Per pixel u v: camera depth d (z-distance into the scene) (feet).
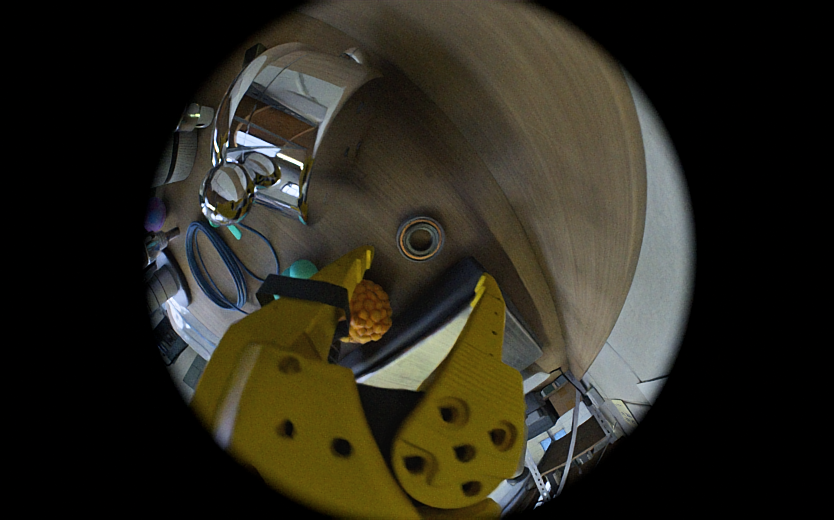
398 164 0.299
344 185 0.297
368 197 0.316
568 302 0.427
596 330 0.311
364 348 0.423
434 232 0.348
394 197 0.326
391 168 0.300
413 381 0.403
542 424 1.589
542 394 6.918
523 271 0.477
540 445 7.693
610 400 0.593
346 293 0.172
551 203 0.223
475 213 0.369
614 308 0.190
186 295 0.254
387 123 0.261
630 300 0.211
